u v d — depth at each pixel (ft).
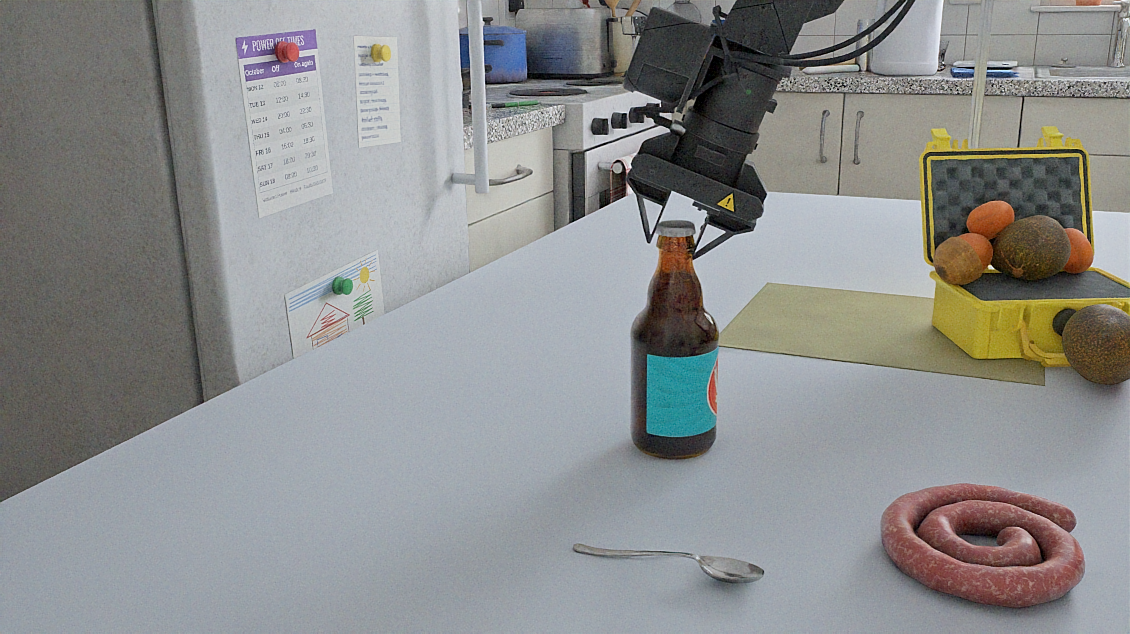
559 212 7.284
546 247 5.418
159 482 2.797
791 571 2.310
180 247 3.903
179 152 3.736
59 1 3.767
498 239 6.499
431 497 2.686
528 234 6.903
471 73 5.116
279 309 4.158
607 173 7.485
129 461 2.930
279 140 4.047
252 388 3.477
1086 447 2.918
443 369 3.628
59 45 3.828
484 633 2.101
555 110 6.878
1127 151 8.315
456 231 5.439
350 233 4.556
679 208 6.380
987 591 2.128
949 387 3.383
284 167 4.092
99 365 4.232
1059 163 4.038
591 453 2.932
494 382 3.495
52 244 4.144
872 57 9.504
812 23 10.820
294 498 2.693
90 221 4.020
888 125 9.007
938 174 4.007
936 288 3.939
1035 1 9.928
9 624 2.159
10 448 4.629
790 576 2.290
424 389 3.442
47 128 3.974
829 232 5.656
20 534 2.531
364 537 2.489
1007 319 3.569
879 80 8.847
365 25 4.497
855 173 9.237
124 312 4.085
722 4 11.144
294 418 3.217
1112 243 5.300
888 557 2.361
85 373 4.281
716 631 2.095
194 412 3.278
